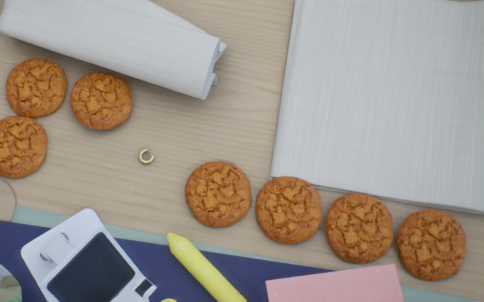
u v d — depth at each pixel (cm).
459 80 74.4
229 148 73.5
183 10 78.8
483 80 73.6
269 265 69.3
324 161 72.2
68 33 73.7
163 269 69.5
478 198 69.8
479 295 68.0
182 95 75.6
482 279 68.4
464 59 75.0
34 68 76.0
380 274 62.1
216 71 76.3
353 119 73.6
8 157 73.1
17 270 70.0
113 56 72.6
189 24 76.3
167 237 69.3
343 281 61.9
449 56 75.4
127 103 74.3
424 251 68.0
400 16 77.0
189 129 74.3
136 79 76.4
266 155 73.1
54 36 74.1
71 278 60.5
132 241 70.5
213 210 70.5
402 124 73.3
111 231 71.1
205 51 71.1
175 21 76.2
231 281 68.9
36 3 75.2
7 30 75.2
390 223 69.0
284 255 69.8
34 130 74.0
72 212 71.9
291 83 75.0
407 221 68.8
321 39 76.5
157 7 76.7
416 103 73.9
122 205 72.0
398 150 72.4
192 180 71.6
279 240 69.7
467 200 69.8
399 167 71.8
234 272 69.2
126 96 74.6
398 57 75.7
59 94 75.1
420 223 68.3
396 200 71.1
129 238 70.8
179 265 69.6
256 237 70.5
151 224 71.2
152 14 76.3
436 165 71.5
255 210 70.9
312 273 68.9
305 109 74.0
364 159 72.2
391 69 75.2
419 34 76.4
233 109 74.9
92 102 74.1
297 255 69.8
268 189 70.8
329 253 69.7
